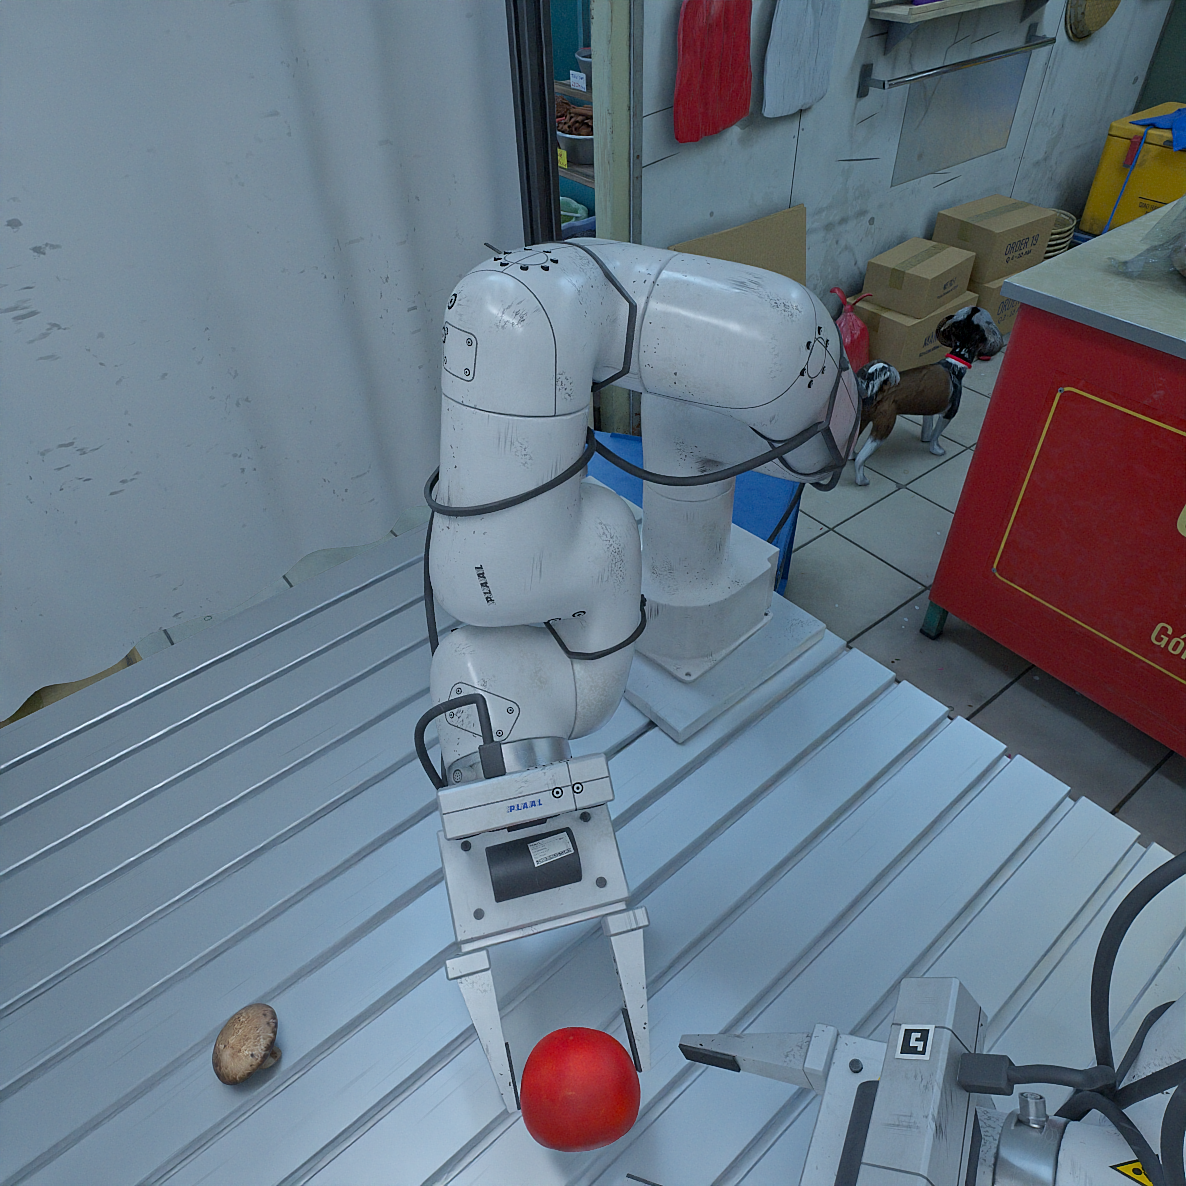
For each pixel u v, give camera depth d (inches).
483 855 19.38
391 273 33.81
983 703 71.60
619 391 96.60
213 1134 21.99
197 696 32.62
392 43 29.69
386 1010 23.83
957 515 68.49
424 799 28.91
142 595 34.06
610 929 19.39
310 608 36.09
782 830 27.65
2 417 27.52
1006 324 119.00
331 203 31.23
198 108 26.99
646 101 78.93
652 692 31.20
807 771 29.31
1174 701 60.53
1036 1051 22.58
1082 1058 22.42
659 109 80.24
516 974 24.47
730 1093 22.05
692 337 17.83
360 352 34.86
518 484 17.51
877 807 28.18
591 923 25.52
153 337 29.13
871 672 32.55
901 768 29.30
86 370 28.50
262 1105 22.18
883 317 108.28
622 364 19.00
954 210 113.87
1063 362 56.48
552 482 17.70
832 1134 14.63
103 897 26.59
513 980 24.34
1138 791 64.89
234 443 33.14
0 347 26.80
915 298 106.18
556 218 35.31
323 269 31.61
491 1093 22.21
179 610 35.27
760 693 31.94
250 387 32.94
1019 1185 12.26
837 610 80.32
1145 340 51.28
